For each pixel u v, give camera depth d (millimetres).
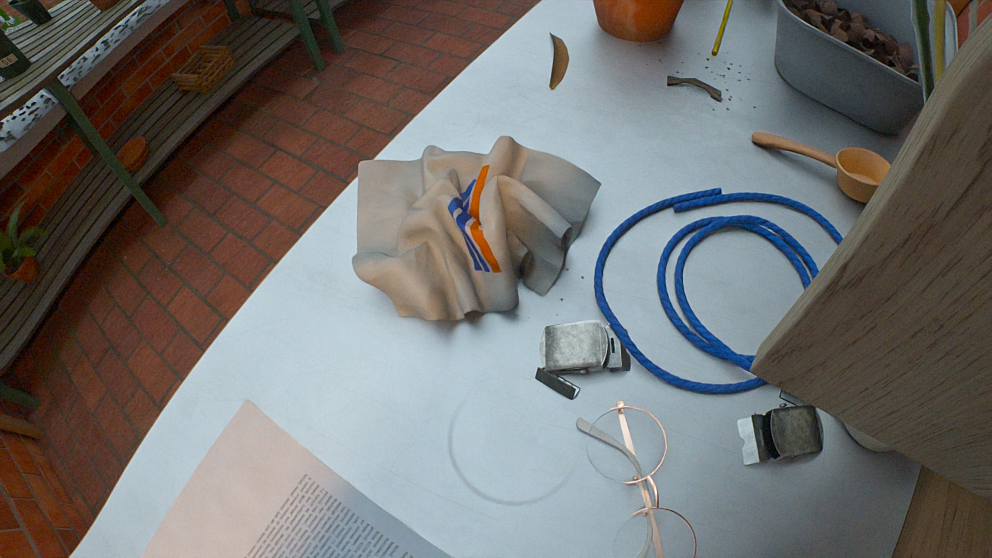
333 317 430
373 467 366
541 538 333
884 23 548
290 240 1610
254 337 427
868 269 166
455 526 341
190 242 1656
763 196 448
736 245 432
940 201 123
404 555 332
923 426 206
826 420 350
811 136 490
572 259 439
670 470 347
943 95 103
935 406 190
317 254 463
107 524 342
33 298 1371
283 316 435
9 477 1042
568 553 326
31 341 1517
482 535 337
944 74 106
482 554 330
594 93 538
